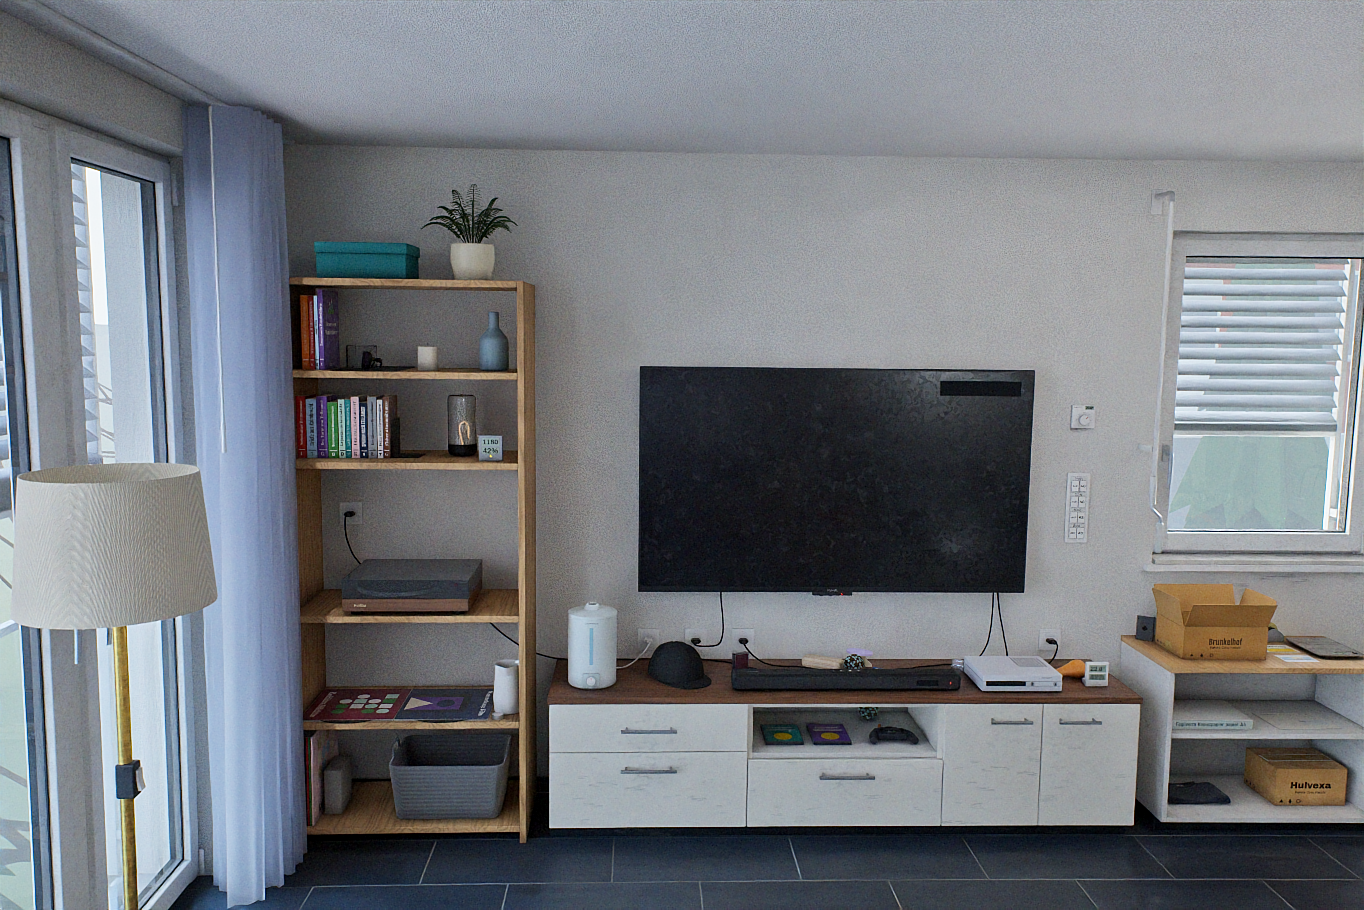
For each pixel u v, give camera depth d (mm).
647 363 4033
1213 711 4021
